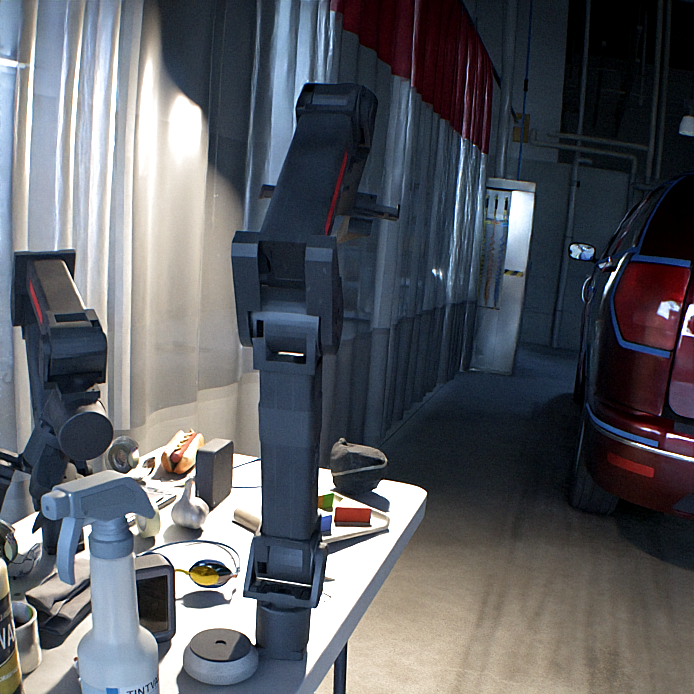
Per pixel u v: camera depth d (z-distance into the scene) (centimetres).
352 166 72.4
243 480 132.5
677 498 254.4
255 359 64.4
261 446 70.6
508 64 582.6
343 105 63.5
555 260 892.7
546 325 930.8
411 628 236.3
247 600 92.2
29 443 84.4
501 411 534.9
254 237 57.2
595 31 1121.9
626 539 319.9
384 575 108.0
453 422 489.8
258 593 78.8
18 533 105.8
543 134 830.9
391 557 110.5
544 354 853.0
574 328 918.9
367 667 214.1
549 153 838.6
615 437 260.9
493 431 477.0
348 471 124.3
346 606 92.4
